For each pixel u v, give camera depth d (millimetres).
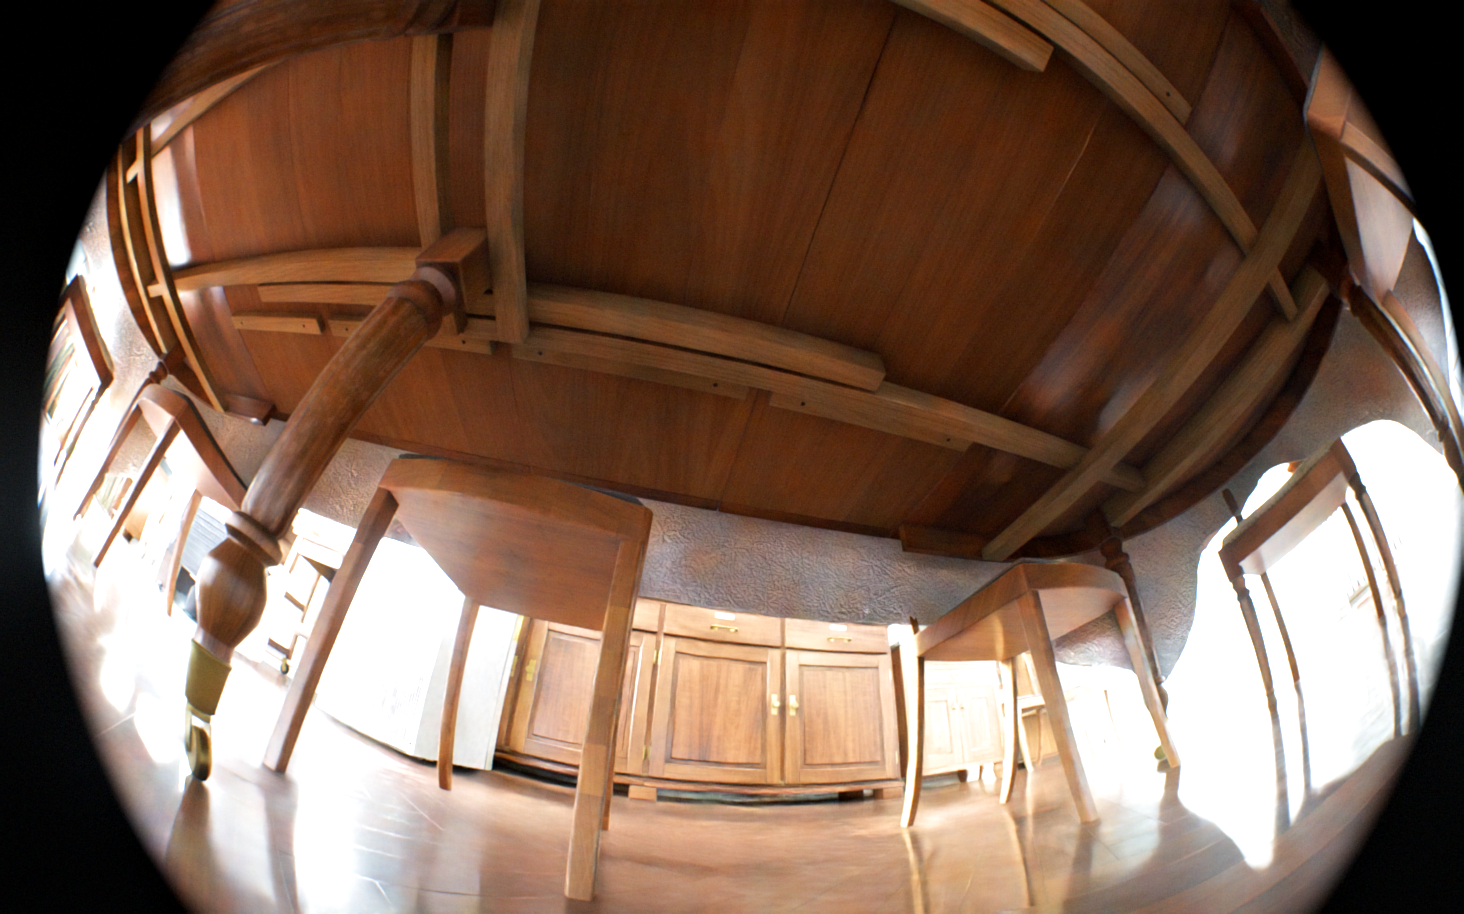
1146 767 569
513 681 1555
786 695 1841
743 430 811
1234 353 537
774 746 1680
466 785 707
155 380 374
